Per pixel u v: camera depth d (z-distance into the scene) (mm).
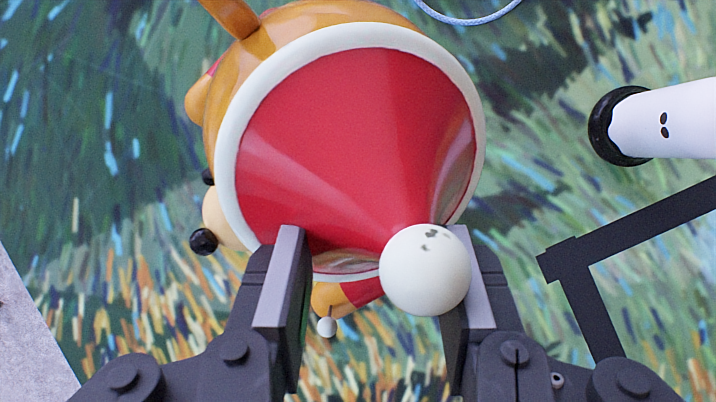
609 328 389
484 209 384
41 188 405
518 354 77
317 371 410
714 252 376
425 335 400
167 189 398
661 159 370
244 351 80
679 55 359
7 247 414
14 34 389
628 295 385
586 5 359
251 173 116
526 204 381
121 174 399
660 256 380
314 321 404
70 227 408
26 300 1311
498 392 73
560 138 373
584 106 369
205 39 380
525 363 77
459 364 92
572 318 390
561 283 387
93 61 388
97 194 402
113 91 390
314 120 107
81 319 418
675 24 357
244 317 95
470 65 370
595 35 362
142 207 401
